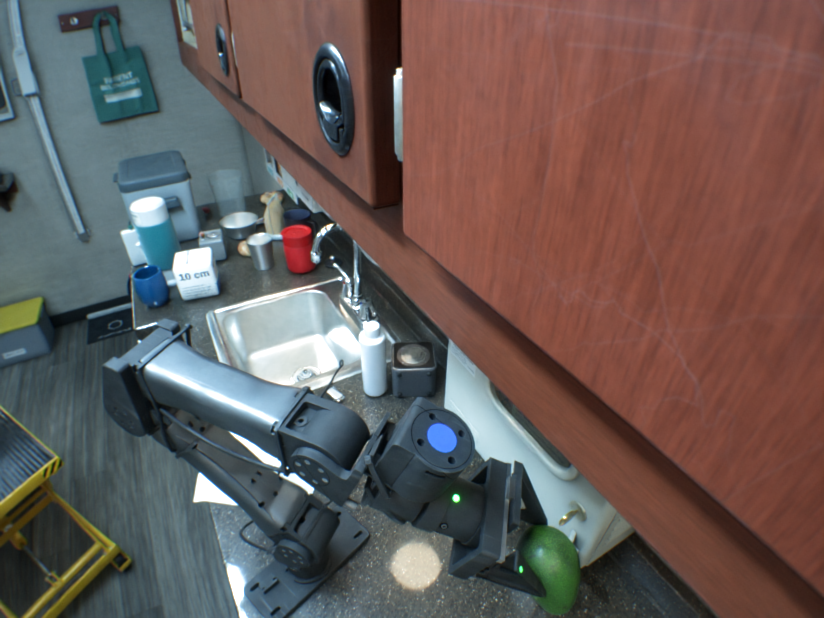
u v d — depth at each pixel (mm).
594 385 145
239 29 444
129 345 2422
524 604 607
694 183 97
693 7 84
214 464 517
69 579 1262
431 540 684
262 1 345
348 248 1356
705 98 89
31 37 1777
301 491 565
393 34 219
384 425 425
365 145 248
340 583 628
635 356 127
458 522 410
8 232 2155
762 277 89
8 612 1135
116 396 459
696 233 100
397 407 903
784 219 82
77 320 2586
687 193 99
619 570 642
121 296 2658
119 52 1978
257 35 386
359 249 1042
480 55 146
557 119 126
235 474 525
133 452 1855
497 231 166
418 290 292
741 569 133
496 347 229
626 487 174
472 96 156
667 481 154
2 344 2177
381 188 263
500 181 157
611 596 612
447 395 777
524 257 157
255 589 616
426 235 216
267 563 648
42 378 2189
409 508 407
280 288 1247
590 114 116
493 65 142
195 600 1388
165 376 437
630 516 176
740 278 94
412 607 604
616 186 116
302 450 395
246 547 666
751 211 88
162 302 1163
